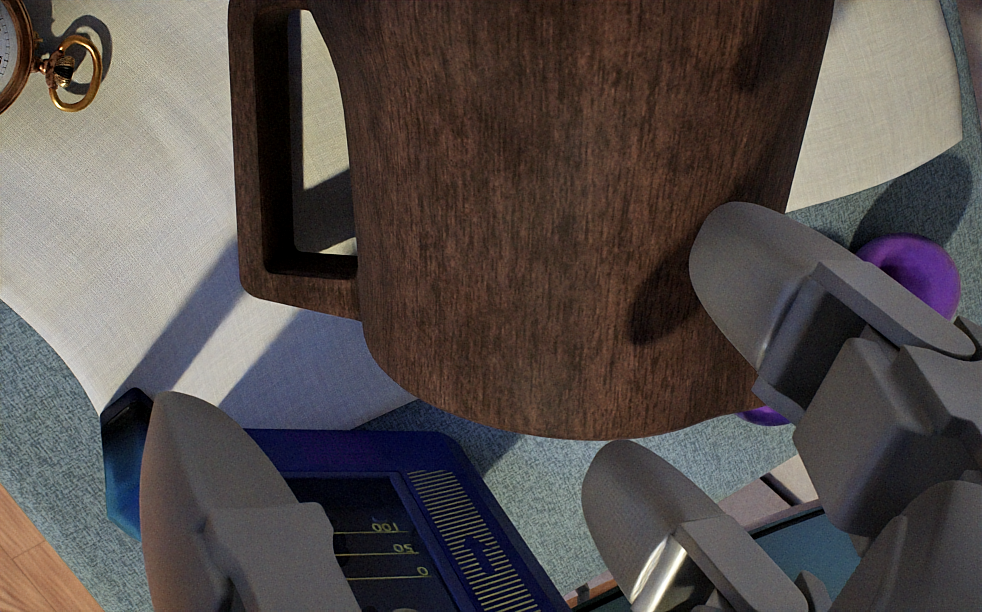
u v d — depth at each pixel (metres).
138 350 0.344
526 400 0.263
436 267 0.259
